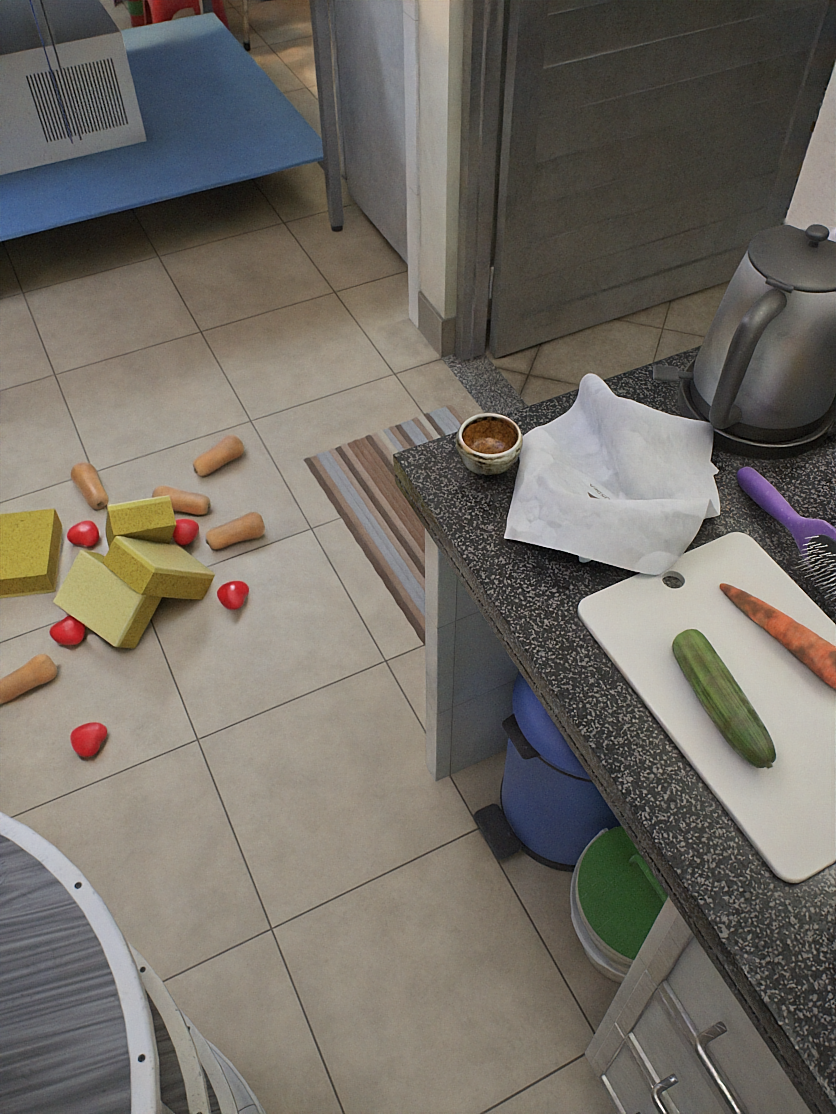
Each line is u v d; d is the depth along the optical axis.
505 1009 1.554
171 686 1.938
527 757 1.434
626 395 1.230
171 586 1.965
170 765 1.828
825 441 1.176
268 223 2.994
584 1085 1.484
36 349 2.610
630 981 1.183
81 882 0.777
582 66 2.061
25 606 2.066
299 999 1.564
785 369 1.074
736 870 0.840
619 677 0.964
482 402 2.470
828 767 0.891
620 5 1.999
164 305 2.732
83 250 2.905
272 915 1.650
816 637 0.947
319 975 1.588
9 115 2.642
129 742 1.859
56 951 0.742
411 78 2.152
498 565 1.055
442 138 2.136
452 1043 1.522
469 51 1.962
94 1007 0.717
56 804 1.779
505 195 2.200
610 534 1.014
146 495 2.269
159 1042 0.908
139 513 1.975
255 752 1.845
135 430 2.409
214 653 1.988
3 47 2.561
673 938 0.955
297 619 2.042
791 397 1.098
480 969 1.593
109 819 1.760
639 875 1.460
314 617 2.045
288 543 2.174
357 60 2.596
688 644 0.939
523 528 1.055
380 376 2.535
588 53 2.049
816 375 1.083
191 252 2.896
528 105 2.056
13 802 1.782
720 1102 0.997
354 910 1.655
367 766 1.826
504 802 1.719
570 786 1.457
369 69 2.546
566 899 1.665
